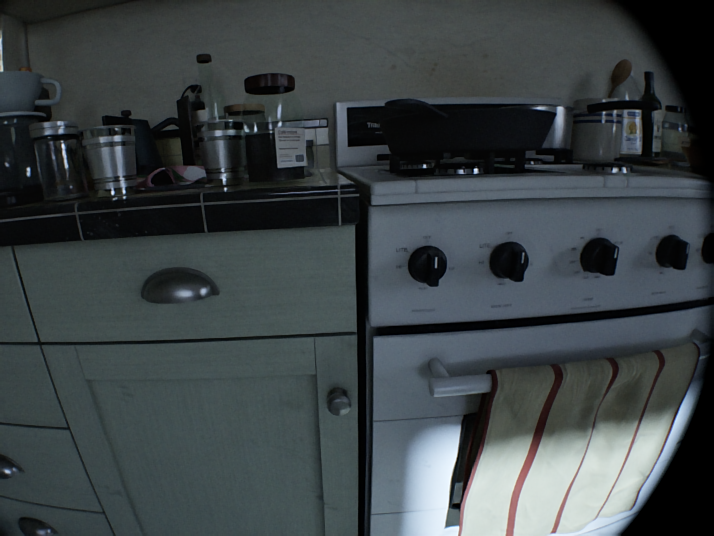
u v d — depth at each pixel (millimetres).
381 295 455
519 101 862
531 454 441
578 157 877
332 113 969
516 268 408
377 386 476
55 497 583
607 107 631
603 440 440
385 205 422
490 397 404
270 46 921
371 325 468
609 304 457
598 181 390
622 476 456
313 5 890
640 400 405
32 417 527
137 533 603
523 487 455
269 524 596
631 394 408
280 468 555
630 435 422
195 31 909
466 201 420
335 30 907
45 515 602
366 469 577
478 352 460
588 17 872
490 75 933
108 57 926
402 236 432
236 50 924
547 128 450
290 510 584
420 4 884
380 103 871
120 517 590
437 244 435
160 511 592
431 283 413
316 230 435
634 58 897
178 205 394
